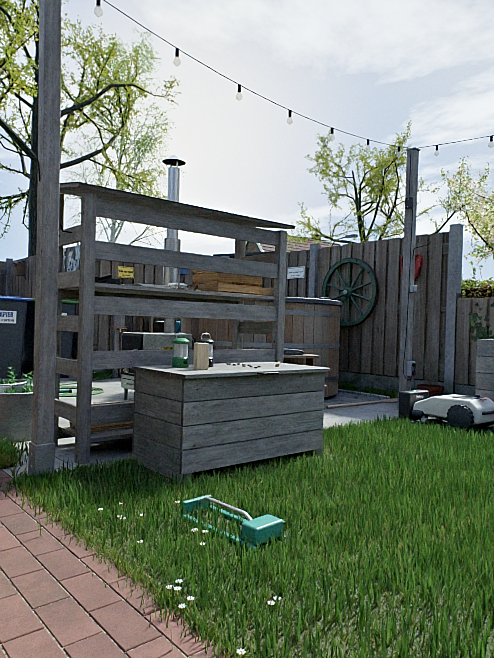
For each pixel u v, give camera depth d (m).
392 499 2.221
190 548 1.718
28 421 3.316
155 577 1.604
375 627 1.377
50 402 2.596
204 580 1.488
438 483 2.614
